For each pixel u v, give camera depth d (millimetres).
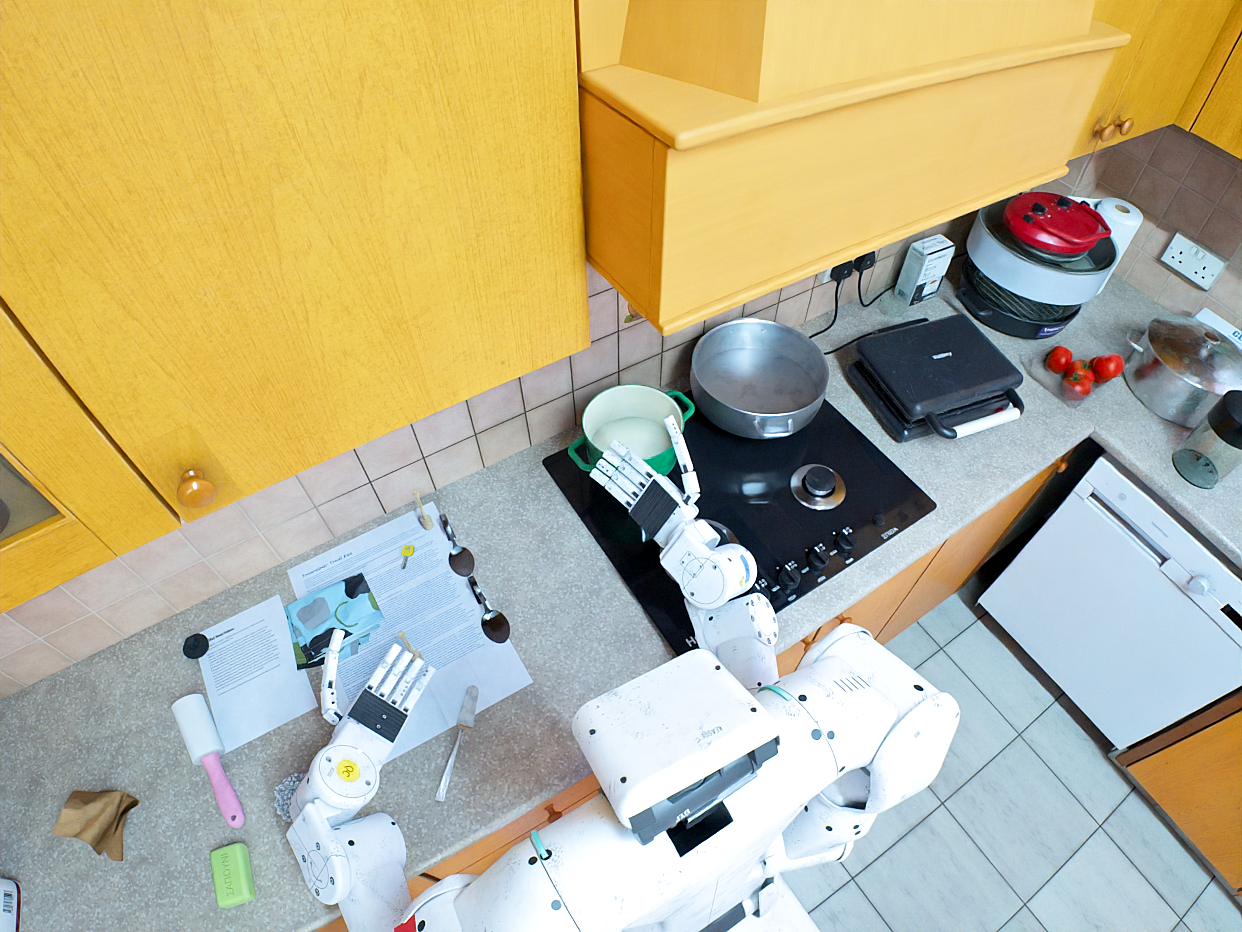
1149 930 1533
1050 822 1733
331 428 632
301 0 378
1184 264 1556
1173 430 1402
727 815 660
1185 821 1574
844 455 1346
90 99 348
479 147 518
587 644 1113
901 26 512
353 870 678
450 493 1300
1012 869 1664
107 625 1060
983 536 1620
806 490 1293
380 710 896
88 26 321
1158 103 1098
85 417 481
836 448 1357
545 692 1063
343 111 442
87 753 975
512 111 511
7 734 982
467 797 963
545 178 572
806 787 543
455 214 549
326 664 890
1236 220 1416
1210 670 1378
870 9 487
